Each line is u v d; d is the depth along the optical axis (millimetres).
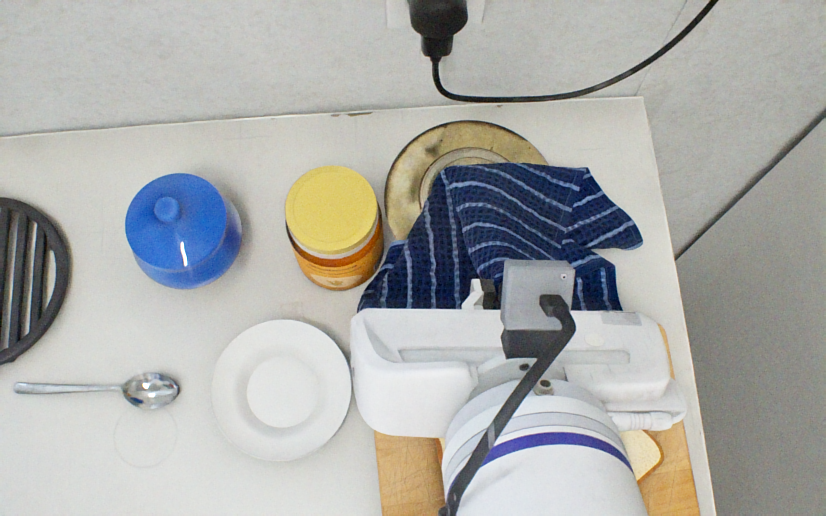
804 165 797
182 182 602
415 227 645
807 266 805
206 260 594
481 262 586
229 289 651
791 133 815
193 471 606
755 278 927
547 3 575
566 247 633
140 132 694
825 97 740
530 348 448
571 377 465
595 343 492
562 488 356
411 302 625
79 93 645
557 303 410
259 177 681
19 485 601
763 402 923
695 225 1082
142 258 586
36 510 595
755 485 952
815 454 806
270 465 608
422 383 452
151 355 633
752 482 961
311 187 573
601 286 651
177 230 585
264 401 618
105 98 656
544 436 382
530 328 429
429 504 585
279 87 664
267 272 655
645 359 481
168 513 596
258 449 596
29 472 604
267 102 686
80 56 594
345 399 607
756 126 794
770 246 884
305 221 565
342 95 684
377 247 604
